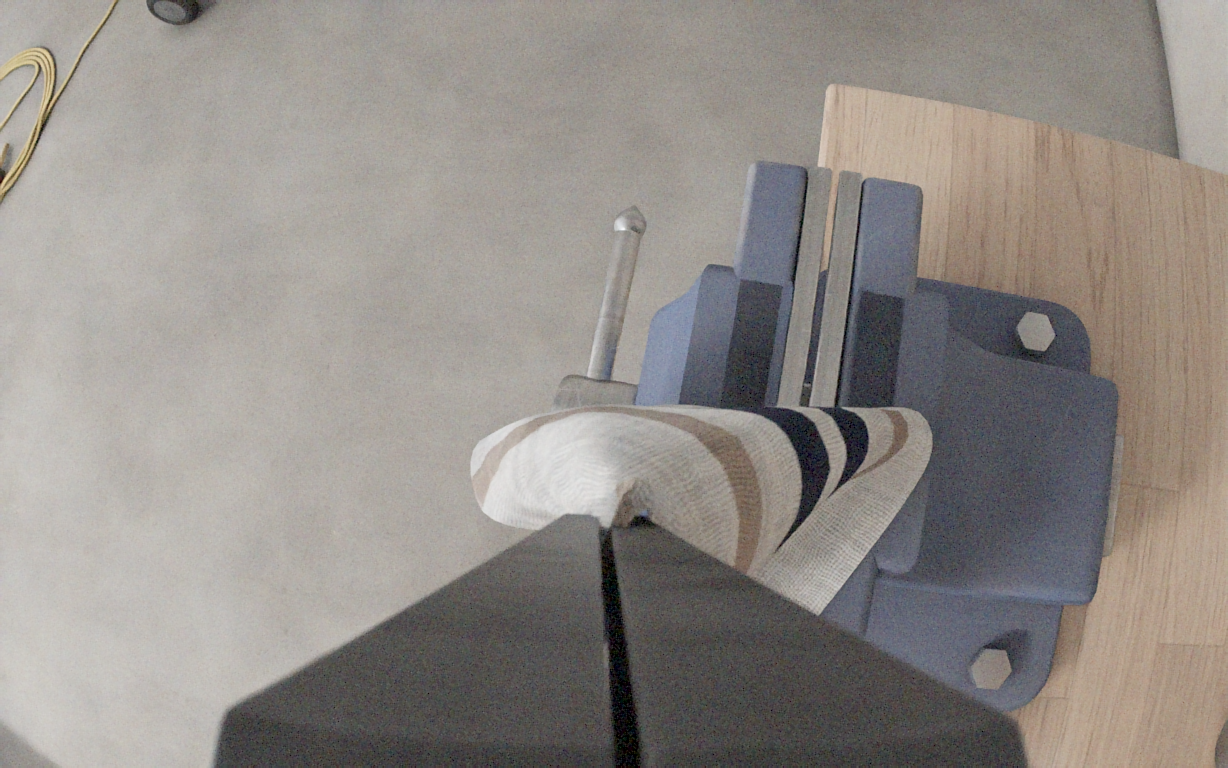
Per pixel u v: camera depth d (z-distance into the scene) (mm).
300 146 1509
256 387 1409
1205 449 335
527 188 1415
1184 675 313
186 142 1565
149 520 1386
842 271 251
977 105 1340
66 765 1301
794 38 1414
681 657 69
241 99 1564
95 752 1299
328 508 1340
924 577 258
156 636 1334
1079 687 322
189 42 1637
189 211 1520
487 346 1362
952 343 269
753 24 1431
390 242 1431
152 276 1501
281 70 1564
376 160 1474
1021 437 281
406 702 56
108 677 1330
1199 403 340
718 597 89
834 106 399
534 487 174
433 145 1462
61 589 1386
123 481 1412
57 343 1512
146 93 1625
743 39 1426
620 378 1321
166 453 1409
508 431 206
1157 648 319
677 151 1393
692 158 1386
